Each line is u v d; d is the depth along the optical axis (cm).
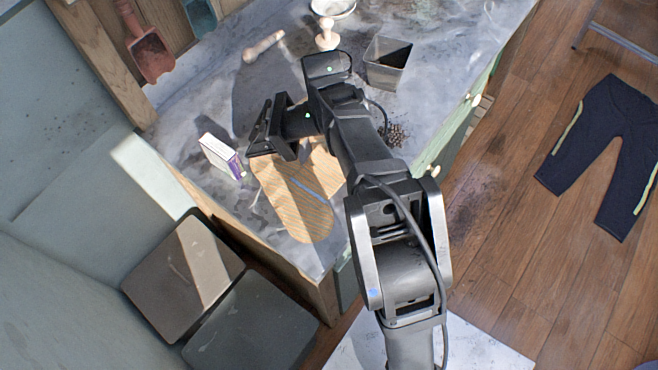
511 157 171.8
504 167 169.3
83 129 75.4
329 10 97.5
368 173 35.2
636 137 173.9
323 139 76.7
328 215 69.2
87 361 55.9
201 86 86.6
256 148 66.0
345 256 79.0
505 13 96.0
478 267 147.8
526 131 178.6
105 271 104.2
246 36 94.4
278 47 91.7
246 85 85.9
